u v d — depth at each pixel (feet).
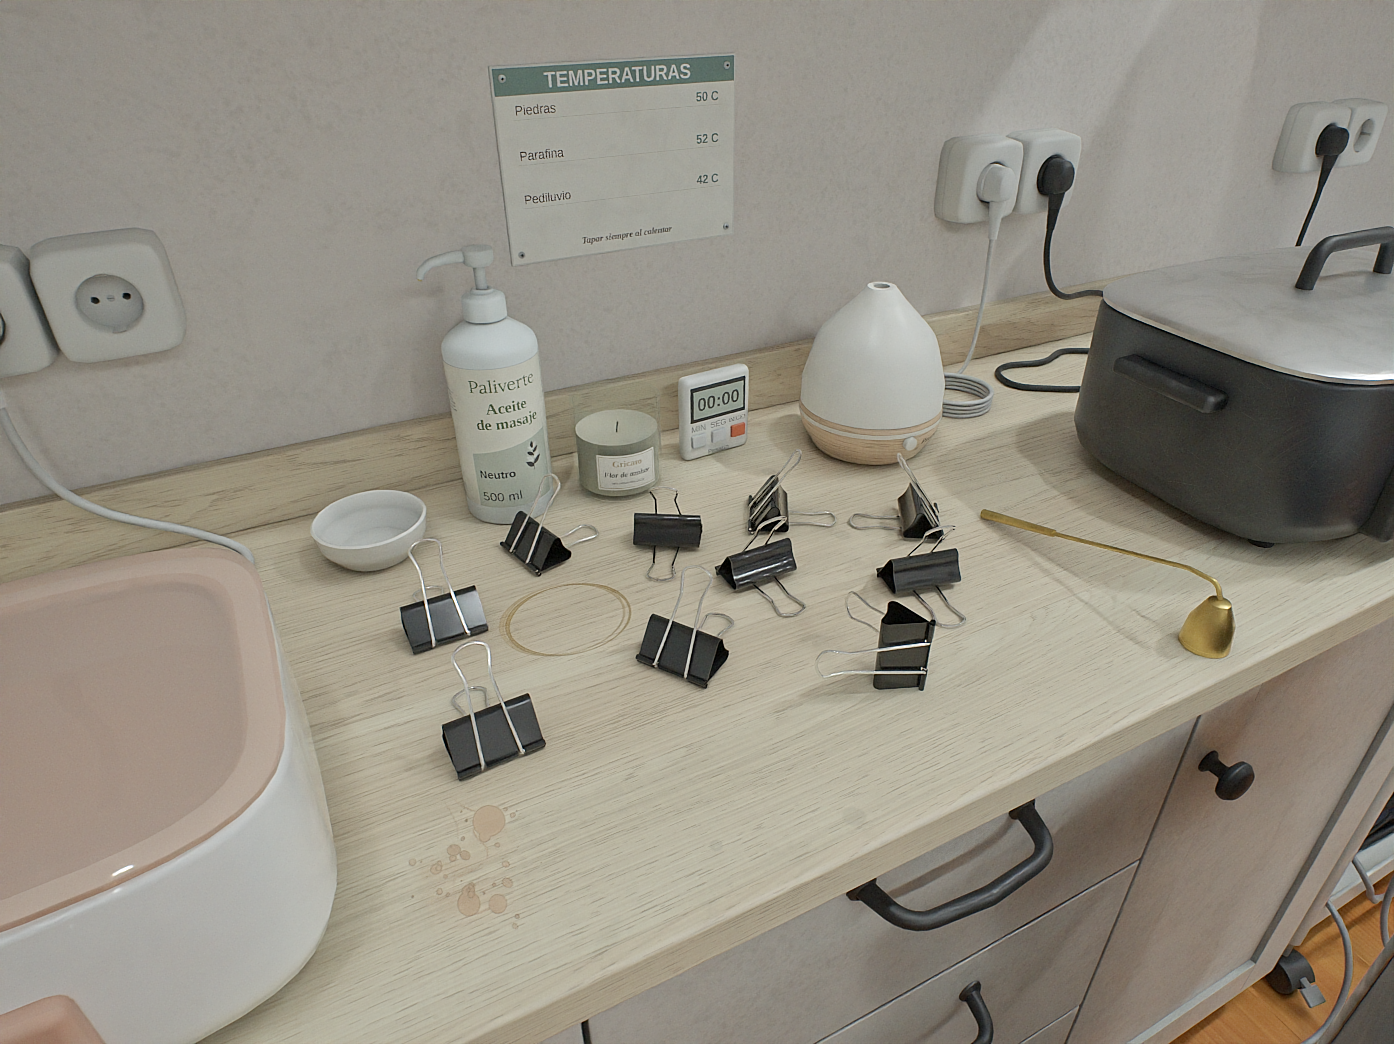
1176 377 2.130
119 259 1.869
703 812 1.536
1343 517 2.057
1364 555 2.174
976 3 2.654
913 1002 2.121
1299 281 2.205
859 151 2.712
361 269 2.217
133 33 1.796
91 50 1.778
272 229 2.084
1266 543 2.197
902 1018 2.138
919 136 2.786
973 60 2.744
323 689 1.812
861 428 2.481
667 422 2.794
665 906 1.382
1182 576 2.109
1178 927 2.937
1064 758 1.643
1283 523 2.070
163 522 2.145
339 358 2.295
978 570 2.142
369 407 2.392
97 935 0.976
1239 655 1.865
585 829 1.508
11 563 2.111
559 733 1.700
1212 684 1.800
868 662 1.863
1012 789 1.605
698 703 1.766
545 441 2.318
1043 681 1.806
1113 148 3.187
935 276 3.088
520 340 2.138
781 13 2.397
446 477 2.534
